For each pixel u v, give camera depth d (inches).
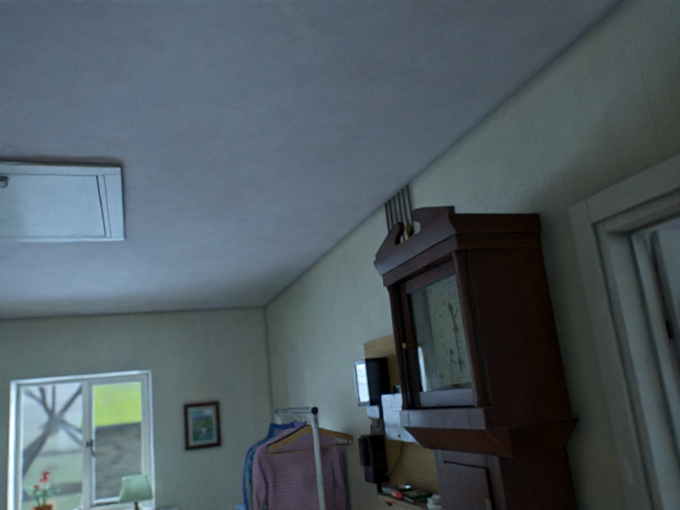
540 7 52.16
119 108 61.70
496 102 69.19
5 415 164.68
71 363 173.15
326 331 134.89
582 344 58.24
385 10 50.34
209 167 79.14
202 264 131.40
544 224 63.21
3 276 123.82
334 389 130.38
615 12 53.45
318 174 85.68
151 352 180.86
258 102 63.46
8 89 56.15
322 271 136.77
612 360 53.92
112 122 64.45
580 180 58.03
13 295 142.26
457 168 79.69
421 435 68.51
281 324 175.36
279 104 64.35
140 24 48.83
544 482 57.69
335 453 123.29
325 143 75.46
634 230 55.21
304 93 62.59
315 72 58.78
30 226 93.55
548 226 62.61
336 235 119.20
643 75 50.70
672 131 48.12
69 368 172.65
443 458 66.92
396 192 97.05
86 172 75.27
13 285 132.43
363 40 54.29
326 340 135.03
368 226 109.84
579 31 56.48
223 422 182.40
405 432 87.50
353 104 66.08
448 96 66.53
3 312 161.37
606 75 54.61
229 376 186.39
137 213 94.08
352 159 81.51
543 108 62.97
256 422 185.50
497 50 58.27
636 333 53.34
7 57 51.32
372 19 51.37
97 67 54.14
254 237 114.49
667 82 48.47
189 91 59.84
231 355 188.19
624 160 52.83
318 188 91.40
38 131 64.71
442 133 76.15
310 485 121.22
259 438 184.59
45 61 52.44
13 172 73.22
